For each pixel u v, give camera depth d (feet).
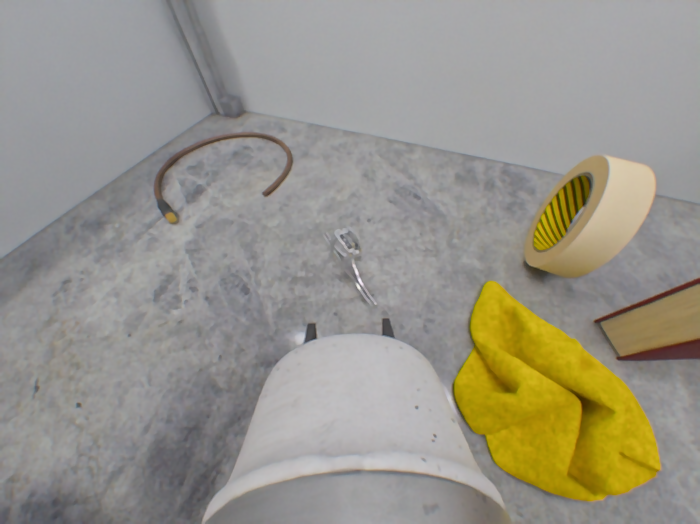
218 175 1.155
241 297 0.787
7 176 0.834
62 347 0.695
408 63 1.029
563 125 1.000
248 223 0.975
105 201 1.055
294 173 1.161
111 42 0.983
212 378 0.650
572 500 0.508
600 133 0.974
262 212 1.011
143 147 1.217
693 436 0.568
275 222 0.978
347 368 0.259
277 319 0.744
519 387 0.521
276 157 1.238
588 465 0.460
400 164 1.200
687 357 0.638
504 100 1.008
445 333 0.718
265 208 1.024
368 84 1.151
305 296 0.789
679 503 0.501
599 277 0.825
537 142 1.084
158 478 0.531
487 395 0.555
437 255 0.881
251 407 0.611
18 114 0.816
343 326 0.731
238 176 1.150
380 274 0.836
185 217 0.996
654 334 0.586
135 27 1.041
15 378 0.647
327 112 1.339
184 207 1.030
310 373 0.262
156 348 0.695
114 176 1.138
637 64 0.793
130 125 1.136
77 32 0.886
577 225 0.624
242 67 1.308
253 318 0.746
